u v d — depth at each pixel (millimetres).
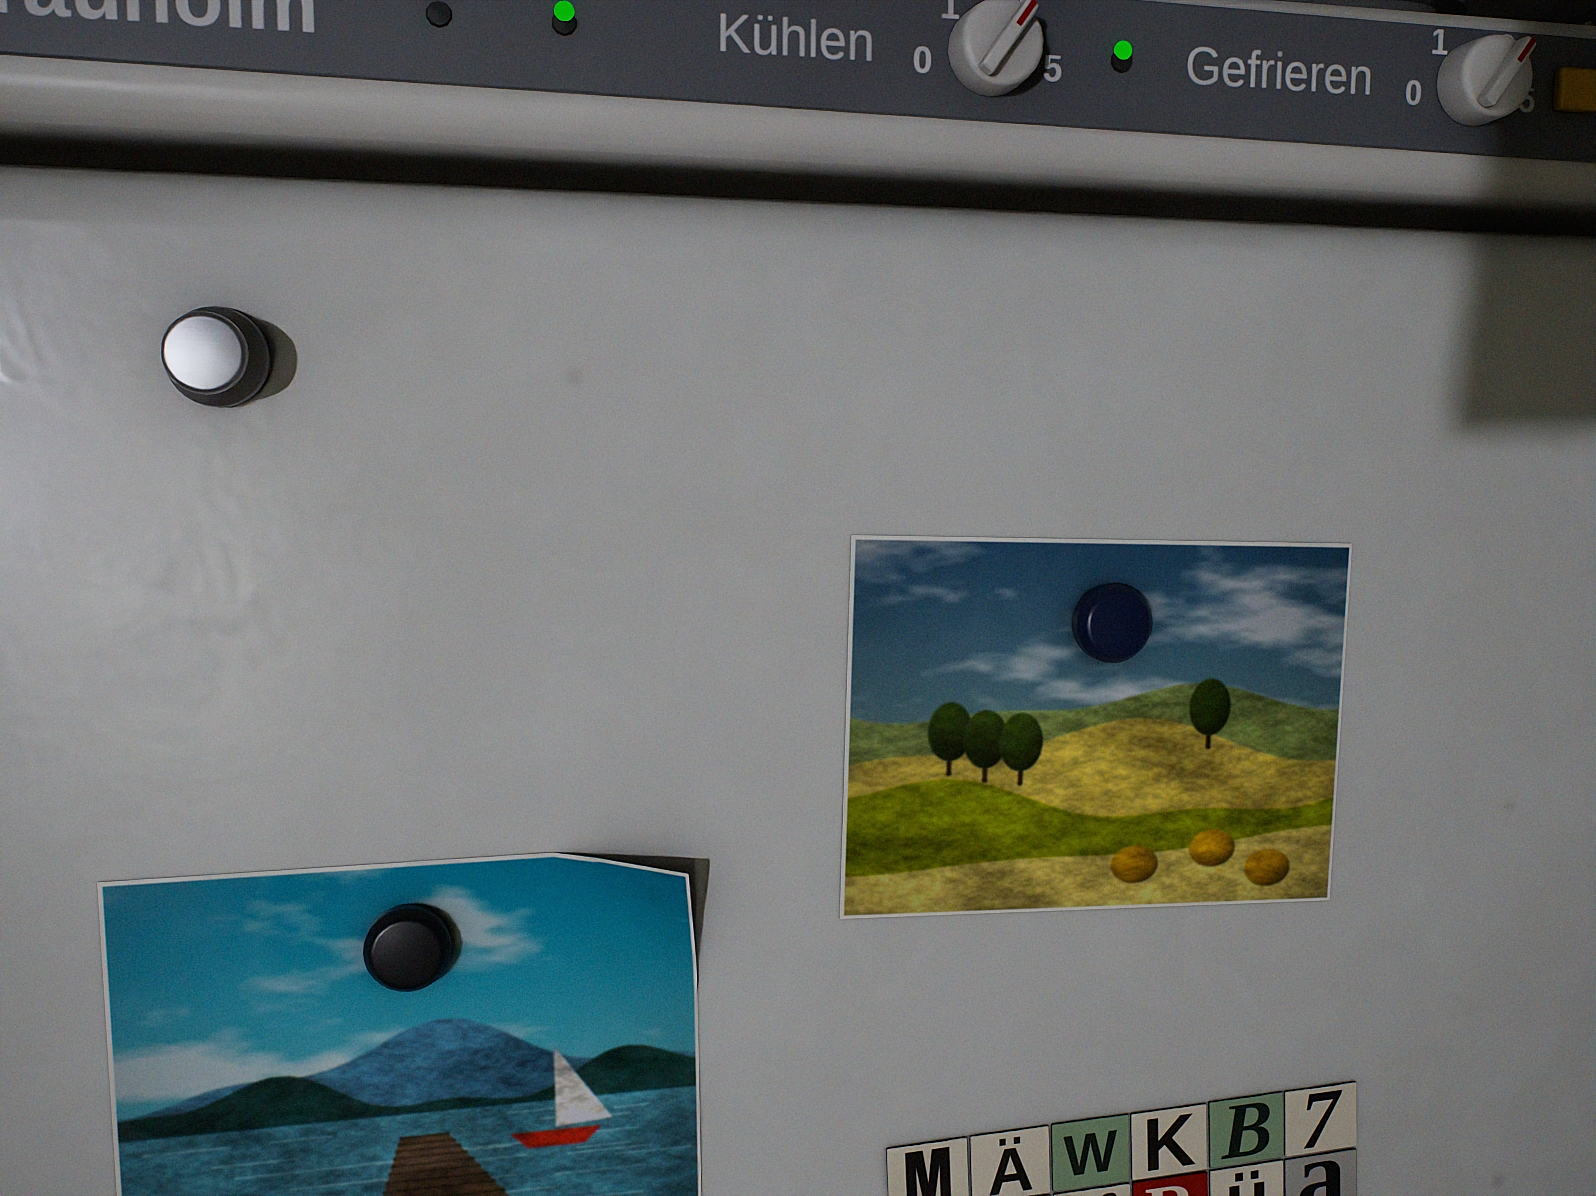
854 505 387
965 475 393
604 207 370
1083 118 388
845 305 381
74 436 347
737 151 375
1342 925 430
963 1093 411
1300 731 420
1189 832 416
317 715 365
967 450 392
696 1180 397
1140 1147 422
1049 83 385
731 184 403
